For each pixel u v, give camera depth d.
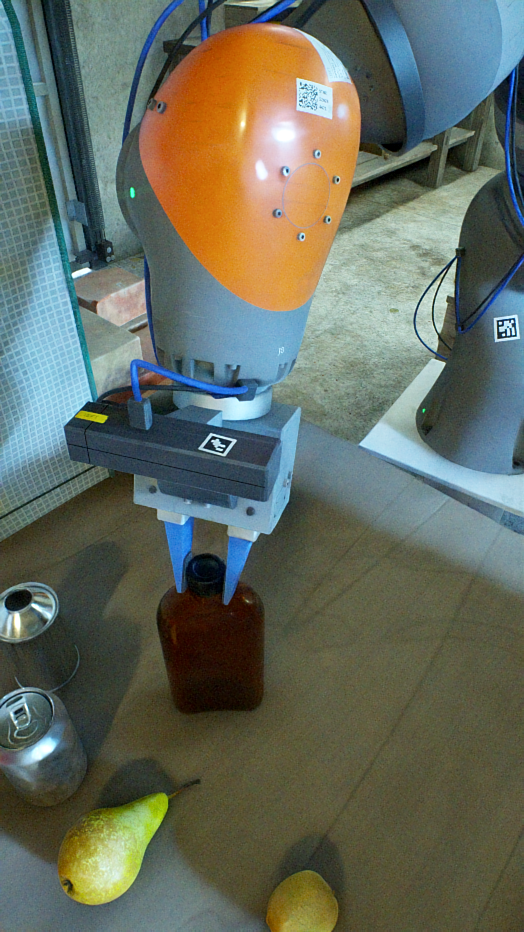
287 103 0.309
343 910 0.486
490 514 1.108
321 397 1.973
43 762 0.485
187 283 0.356
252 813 0.541
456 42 0.369
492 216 0.800
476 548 0.772
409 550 0.769
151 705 0.616
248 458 0.330
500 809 0.543
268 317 0.366
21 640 0.557
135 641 0.671
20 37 0.516
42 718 0.493
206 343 0.369
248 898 0.492
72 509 0.821
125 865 0.464
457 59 0.376
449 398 0.984
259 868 0.508
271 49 0.304
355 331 2.288
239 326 0.363
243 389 0.366
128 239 2.743
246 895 0.494
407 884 0.499
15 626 0.561
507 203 0.782
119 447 0.346
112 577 0.737
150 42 0.380
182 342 0.375
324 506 0.827
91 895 0.451
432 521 0.806
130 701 0.619
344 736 0.593
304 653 0.661
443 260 2.772
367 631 0.682
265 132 0.309
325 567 0.749
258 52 0.301
